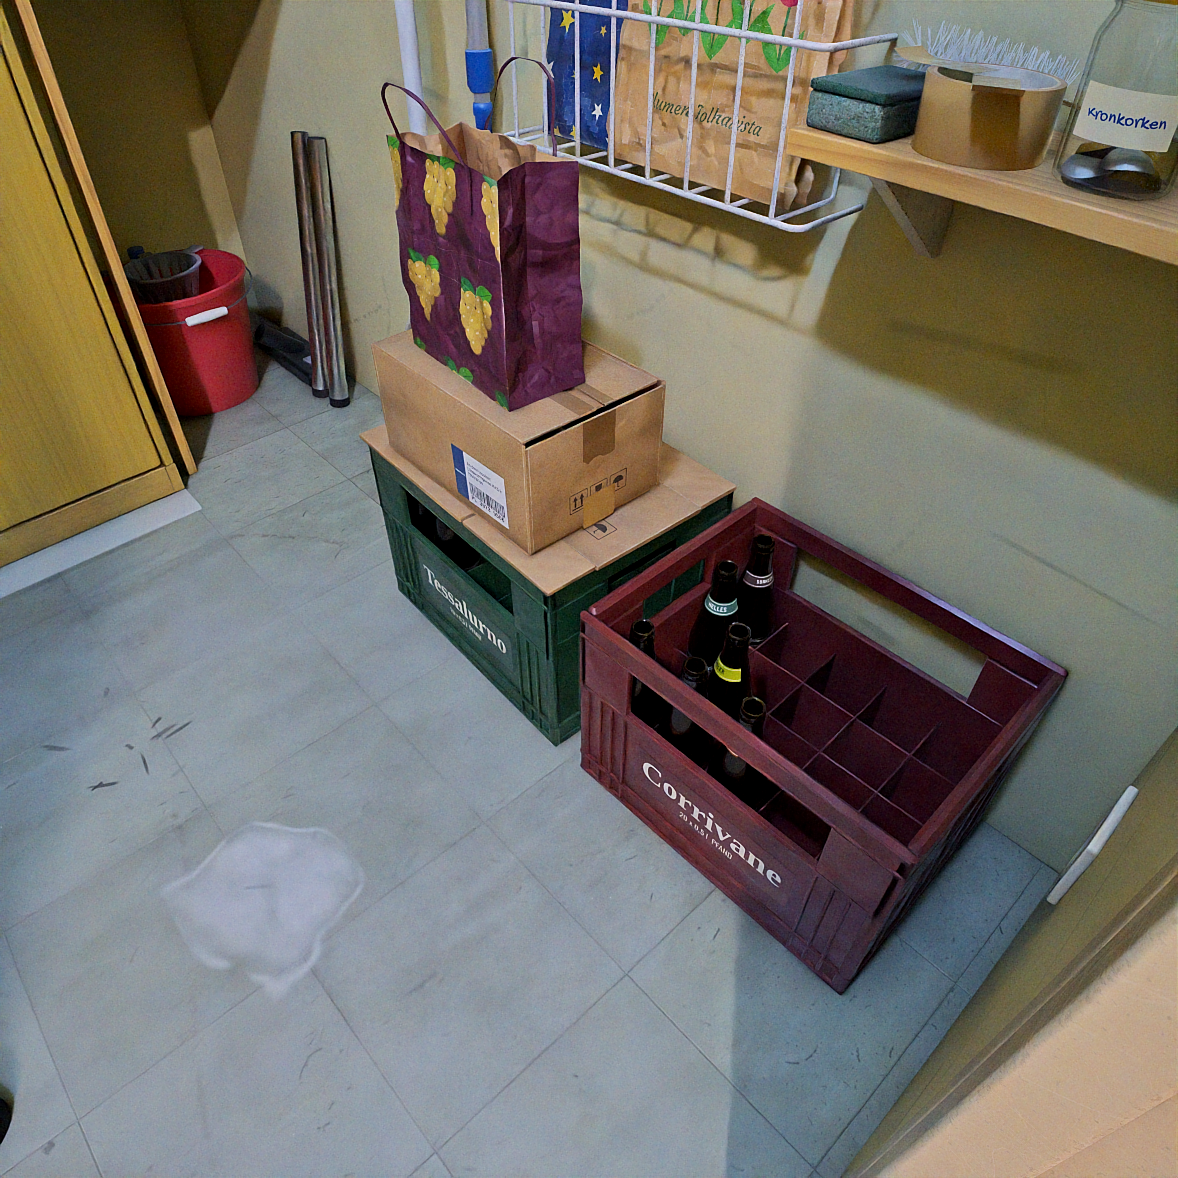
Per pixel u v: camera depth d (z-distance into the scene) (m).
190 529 1.427
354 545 1.393
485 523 0.960
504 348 0.806
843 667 1.030
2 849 0.970
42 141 1.092
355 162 1.387
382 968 0.873
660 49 0.772
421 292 0.894
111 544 1.392
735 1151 0.746
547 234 0.777
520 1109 0.773
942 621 0.881
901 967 0.871
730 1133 0.757
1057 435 0.717
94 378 1.302
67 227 1.169
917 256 0.738
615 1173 0.734
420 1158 0.742
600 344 1.131
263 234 1.824
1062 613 0.794
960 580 0.868
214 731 1.105
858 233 0.770
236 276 1.595
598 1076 0.795
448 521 1.015
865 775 0.986
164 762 1.067
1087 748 0.842
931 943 0.890
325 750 1.083
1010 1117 0.219
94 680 1.171
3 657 1.203
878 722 1.030
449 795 1.033
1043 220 0.498
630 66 0.801
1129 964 0.164
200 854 0.970
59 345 1.241
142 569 1.349
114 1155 0.738
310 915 0.915
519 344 0.824
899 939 0.894
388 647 1.220
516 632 1.007
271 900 0.929
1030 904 0.921
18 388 1.231
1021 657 0.827
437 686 1.165
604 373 0.915
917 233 0.674
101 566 1.355
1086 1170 0.228
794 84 0.686
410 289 0.912
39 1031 0.818
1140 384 0.646
